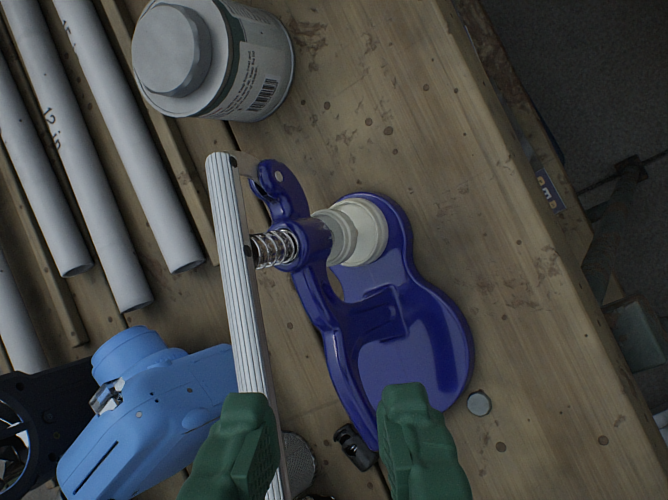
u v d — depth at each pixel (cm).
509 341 39.9
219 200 32.2
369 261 41.7
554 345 38.6
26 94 58.0
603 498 38.3
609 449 37.8
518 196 38.6
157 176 49.3
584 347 37.8
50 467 47.2
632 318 40.0
